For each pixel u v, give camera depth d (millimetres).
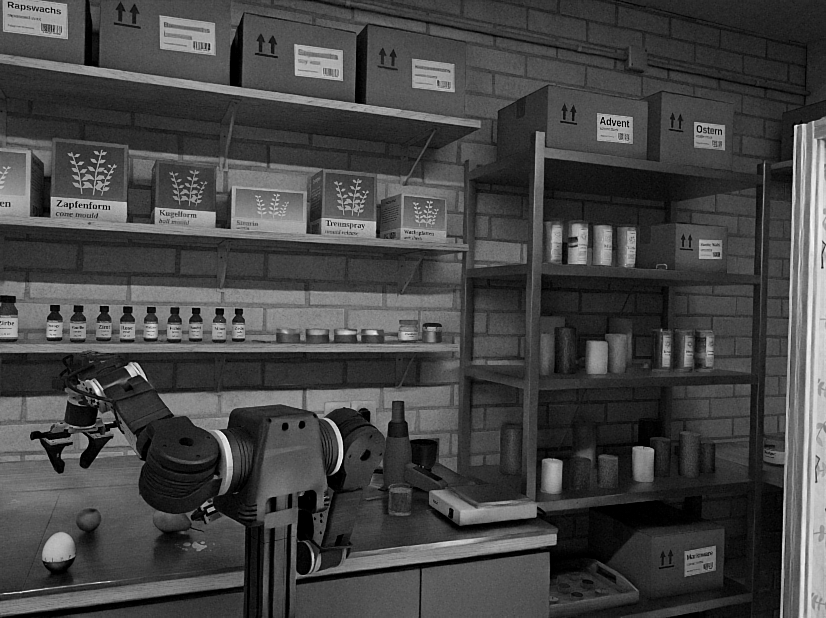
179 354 1956
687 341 2201
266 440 1031
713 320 2709
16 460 1808
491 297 2332
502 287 2350
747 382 2182
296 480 1067
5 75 1600
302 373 2090
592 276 1954
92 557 1360
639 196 2487
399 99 1899
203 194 1791
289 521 1093
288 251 2071
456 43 1962
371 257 2171
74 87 1679
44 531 1503
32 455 1823
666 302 2585
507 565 1586
